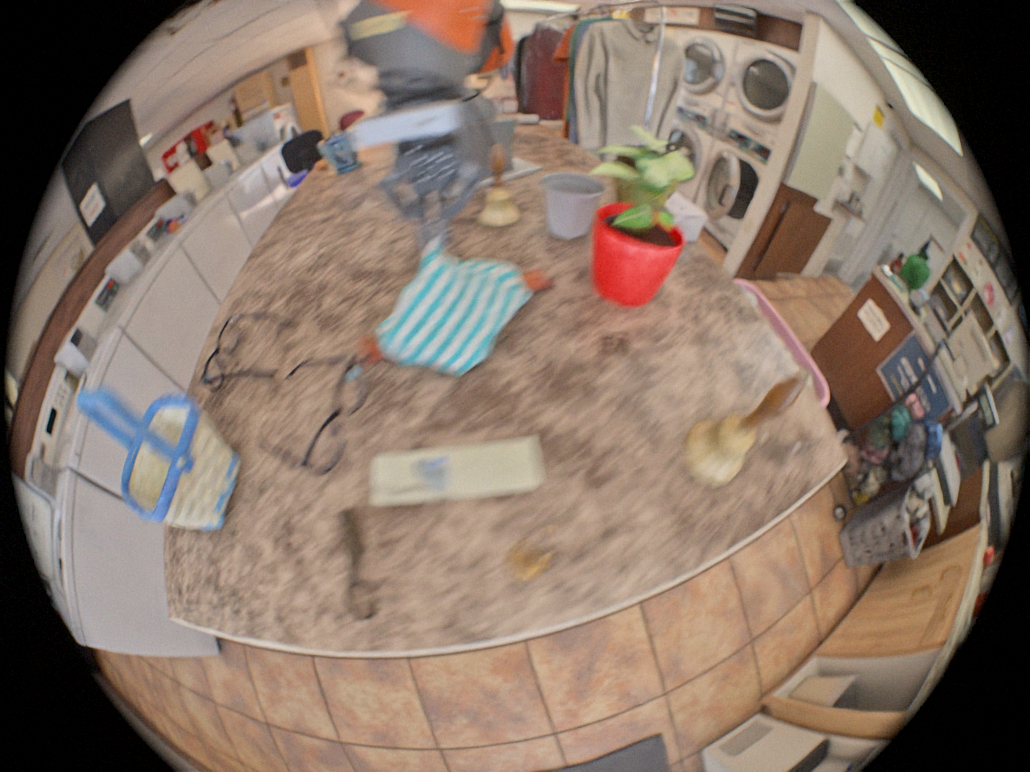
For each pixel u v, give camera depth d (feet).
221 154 4.720
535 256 1.670
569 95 3.117
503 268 1.330
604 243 1.233
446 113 0.605
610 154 3.707
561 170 2.483
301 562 0.829
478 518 0.955
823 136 2.611
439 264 1.094
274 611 0.709
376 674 2.506
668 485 1.004
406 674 2.558
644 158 0.934
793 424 1.115
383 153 3.115
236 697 1.659
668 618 2.926
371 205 2.149
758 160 4.760
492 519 0.954
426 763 1.782
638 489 1.001
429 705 2.340
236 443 1.050
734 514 0.929
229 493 0.880
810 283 6.862
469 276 1.225
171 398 0.754
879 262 9.283
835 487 3.580
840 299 6.675
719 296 1.553
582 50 2.219
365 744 1.828
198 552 0.756
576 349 1.316
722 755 1.292
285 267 1.742
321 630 0.707
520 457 1.057
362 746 1.796
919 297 1.827
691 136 6.327
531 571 0.857
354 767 1.511
